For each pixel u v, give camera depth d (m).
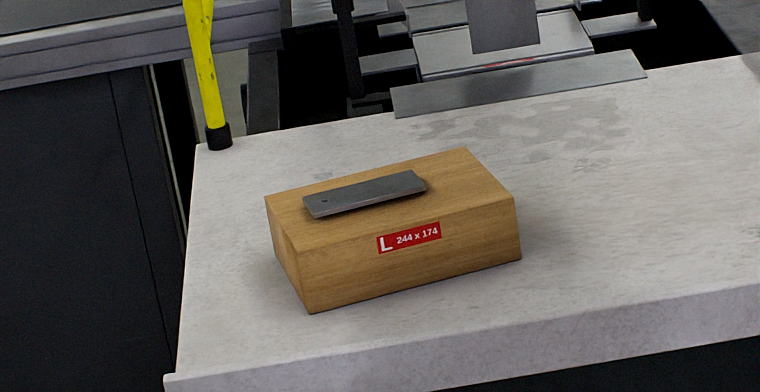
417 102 2.415
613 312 1.719
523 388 2.506
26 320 3.189
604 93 2.349
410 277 1.902
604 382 2.512
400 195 1.930
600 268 1.884
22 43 2.958
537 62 2.500
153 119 3.062
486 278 1.903
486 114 2.343
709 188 2.027
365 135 2.338
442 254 1.903
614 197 2.044
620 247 1.923
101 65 2.983
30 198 3.099
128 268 3.163
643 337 1.732
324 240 1.871
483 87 2.430
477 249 1.912
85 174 3.089
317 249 1.861
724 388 2.530
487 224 1.905
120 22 2.962
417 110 2.387
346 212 1.930
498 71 2.479
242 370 1.716
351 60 2.430
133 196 3.111
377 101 2.456
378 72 2.558
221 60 5.756
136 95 3.040
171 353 3.235
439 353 1.723
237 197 2.211
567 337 1.726
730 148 2.122
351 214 1.923
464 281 1.905
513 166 2.170
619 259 1.897
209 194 2.234
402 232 1.881
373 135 2.334
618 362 2.501
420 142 2.287
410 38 2.862
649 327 1.728
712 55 2.734
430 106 2.393
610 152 2.165
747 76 2.329
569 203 2.047
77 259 3.150
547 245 1.955
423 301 1.876
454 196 1.926
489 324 1.721
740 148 2.118
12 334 3.198
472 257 1.914
